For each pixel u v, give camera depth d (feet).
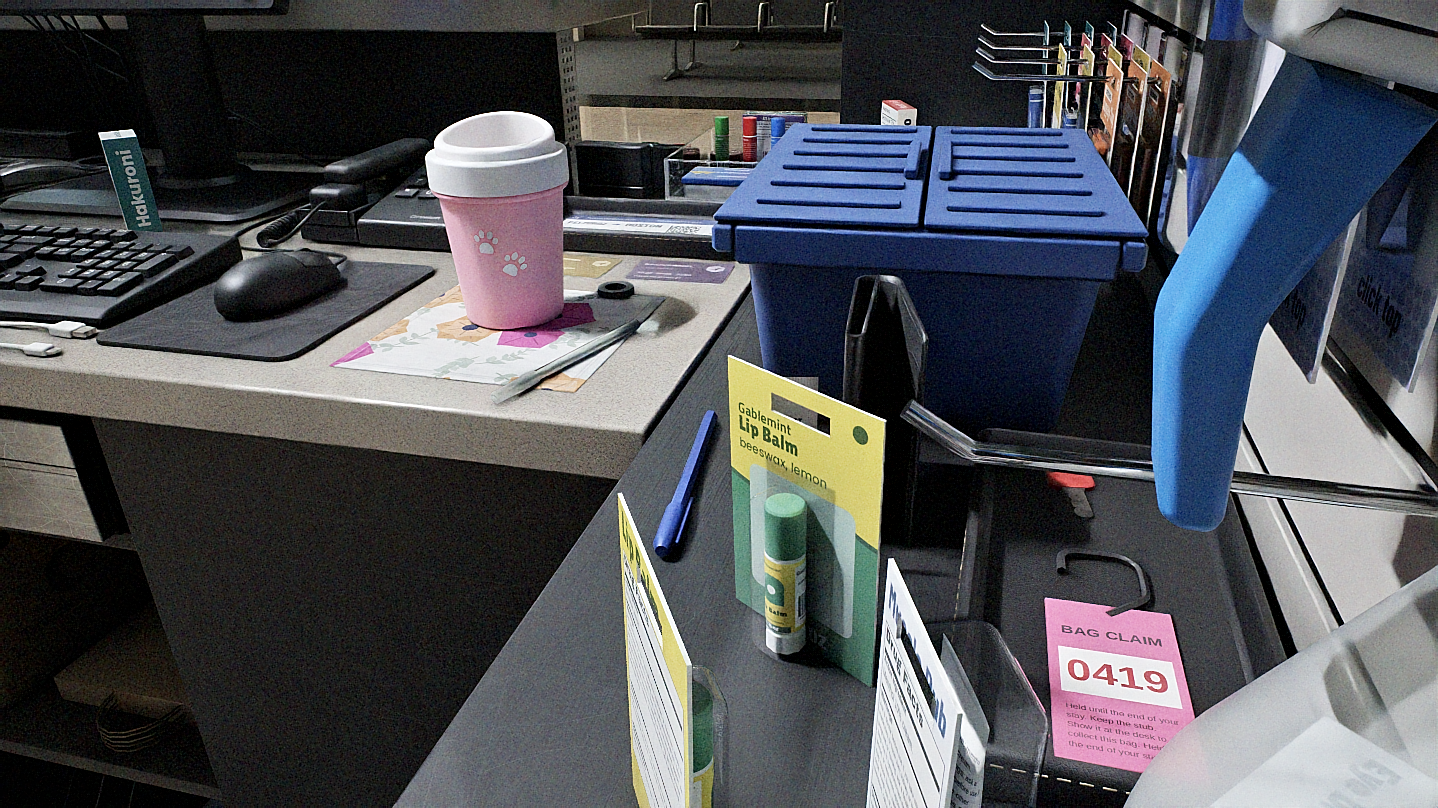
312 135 4.287
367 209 3.018
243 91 4.280
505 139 2.347
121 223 3.308
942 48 3.650
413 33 3.960
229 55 4.220
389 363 2.154
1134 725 1.125
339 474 2.207
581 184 3.527
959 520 1.570
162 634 3.528
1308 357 0.782
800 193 1.782
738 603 1.385
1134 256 1.533
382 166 3.152
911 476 1.456
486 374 2.089
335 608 2.408
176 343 2.259
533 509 2.104
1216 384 0.288
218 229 3.215
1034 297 1.649
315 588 2.395
